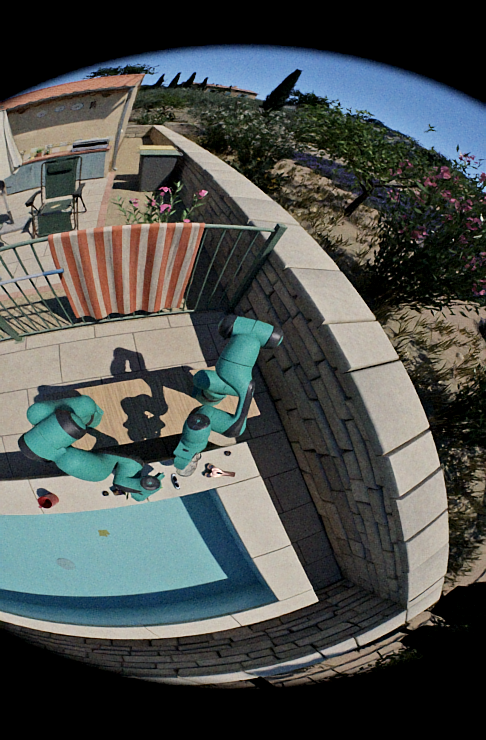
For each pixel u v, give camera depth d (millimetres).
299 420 1670
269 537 1060
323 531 1599
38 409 552
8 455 1203
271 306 1677
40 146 1480
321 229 3465
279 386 1819
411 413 1145
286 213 1695
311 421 1547
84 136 1747
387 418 1081
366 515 1143
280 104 4646
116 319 1815
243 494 1148
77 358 1675
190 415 744
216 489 1128
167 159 2240
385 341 1304
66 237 840
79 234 857
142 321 1957
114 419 1161
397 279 2501
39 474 1236
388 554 928
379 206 5826
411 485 965
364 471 1158
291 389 1678
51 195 1713
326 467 1484
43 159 1722
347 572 1293
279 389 1830
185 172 2532
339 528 1397
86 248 958
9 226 1866
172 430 1226
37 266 1858
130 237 1006
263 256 1465
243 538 1026
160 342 1927
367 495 1142
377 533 1057
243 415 787
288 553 1029
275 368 1805
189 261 1339
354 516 1255
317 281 1352
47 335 1661
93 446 1069
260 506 1138
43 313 1717
